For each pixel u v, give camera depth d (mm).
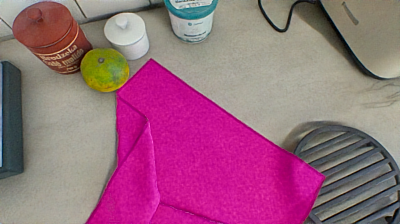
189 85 429
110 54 383
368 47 411
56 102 413
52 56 375
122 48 410
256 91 429
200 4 394
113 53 387
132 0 472
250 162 378
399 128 407
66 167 372
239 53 459
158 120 403
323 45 470
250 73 443
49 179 365
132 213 335
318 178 355
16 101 388
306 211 337
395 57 380
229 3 506
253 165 377
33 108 408
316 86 435
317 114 414
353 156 387
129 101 415
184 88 427
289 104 420
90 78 375
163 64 446
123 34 401
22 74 433
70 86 425
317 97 426
